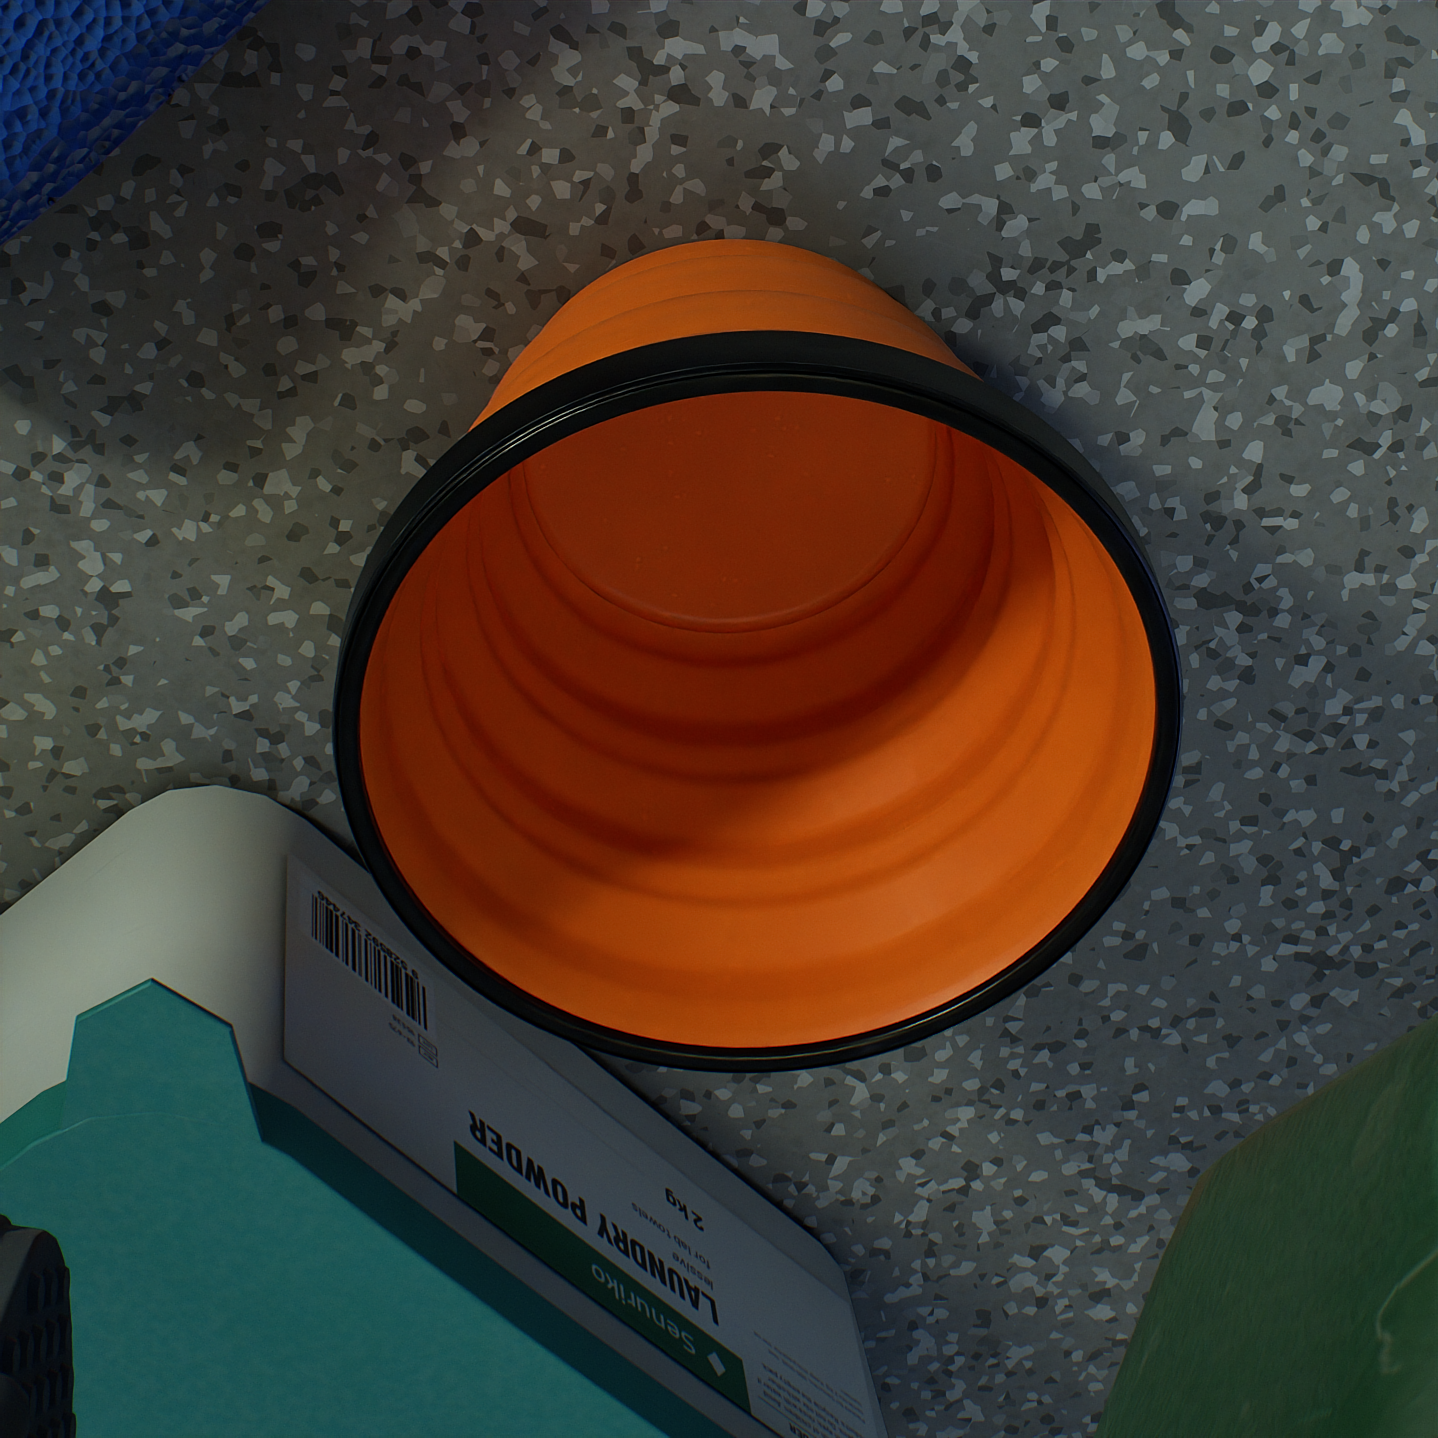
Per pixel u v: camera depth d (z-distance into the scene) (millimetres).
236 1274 369
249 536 426
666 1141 468
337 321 414
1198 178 417
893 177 413
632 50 401
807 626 435
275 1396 380
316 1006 405
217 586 429
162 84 376
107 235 405
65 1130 357
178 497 423
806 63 404
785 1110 480
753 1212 476
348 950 424
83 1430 380
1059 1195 494
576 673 422
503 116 403
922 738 413
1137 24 407
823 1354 457
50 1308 203
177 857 421
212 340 413
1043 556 398
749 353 344
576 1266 413
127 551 426
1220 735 457
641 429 422
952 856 397
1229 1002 480
